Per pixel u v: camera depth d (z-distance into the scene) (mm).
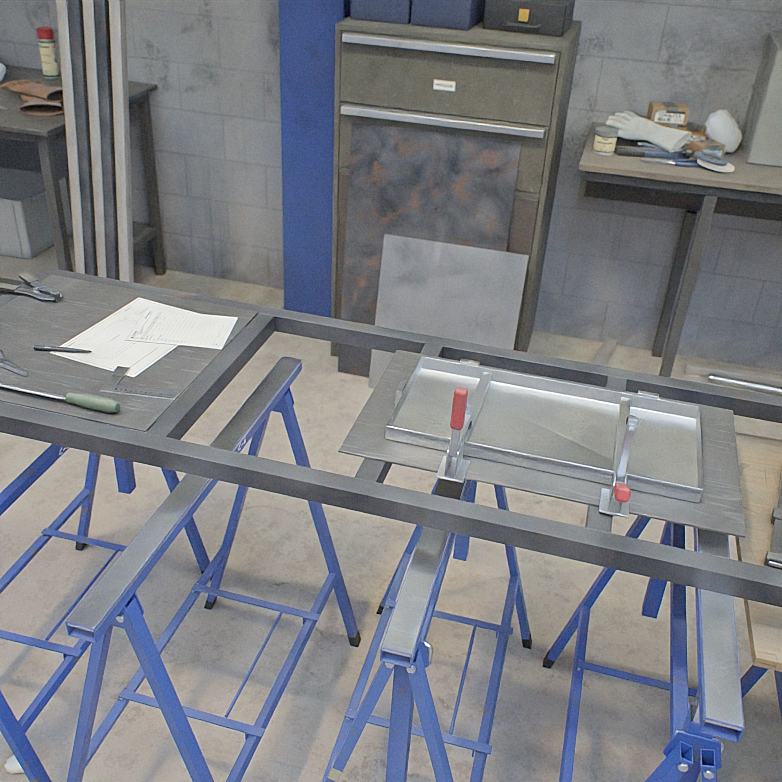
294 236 3838
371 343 1986
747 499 1685
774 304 3673
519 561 2703
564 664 2368
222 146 3977
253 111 3854
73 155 3226
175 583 2552
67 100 3151
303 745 2117
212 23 3708
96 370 1770
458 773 2074
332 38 3368
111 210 3256
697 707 1287
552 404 1741
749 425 3430
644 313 3842
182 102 3922
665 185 2993
